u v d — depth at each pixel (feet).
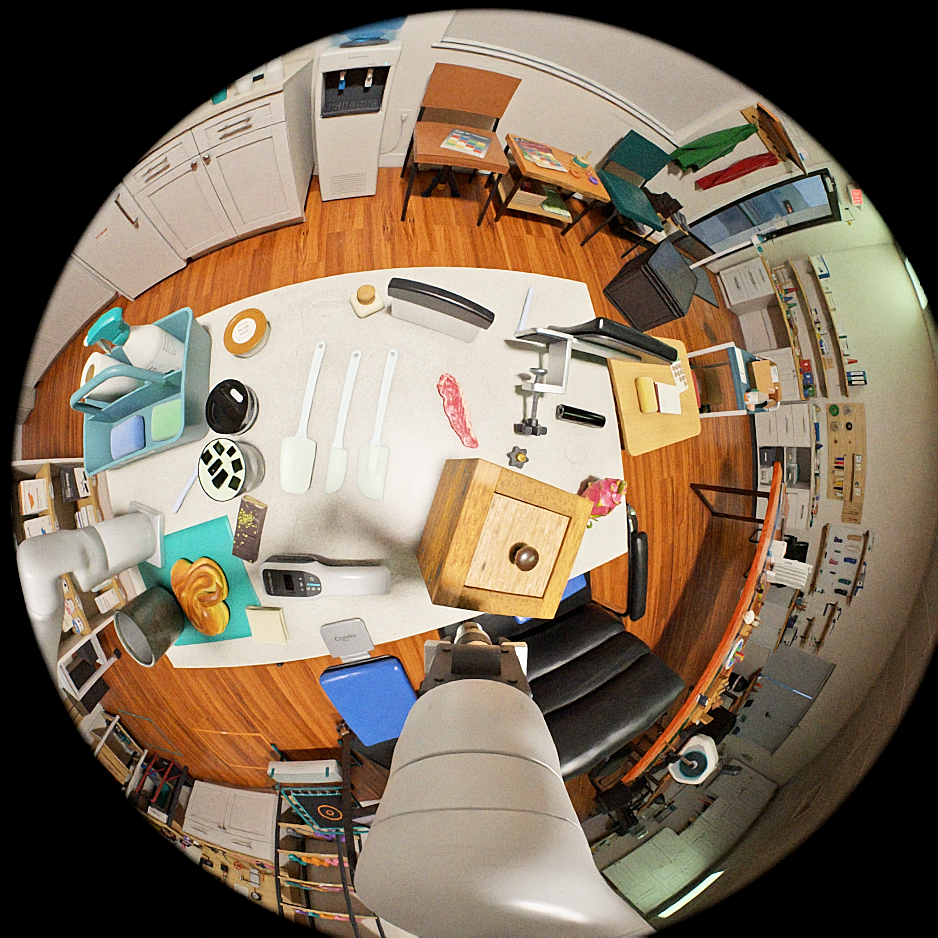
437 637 4.150
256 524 1.133
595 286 4.710
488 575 1.051
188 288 2.025
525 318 1.598
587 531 1.950
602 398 1.906
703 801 6.080
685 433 2.759
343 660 1.373
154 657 0.553
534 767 0.198
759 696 8.124
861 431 3.717
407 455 1.467
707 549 7.072
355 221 2.986
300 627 1.300
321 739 3.440
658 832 5.702
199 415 0.912
